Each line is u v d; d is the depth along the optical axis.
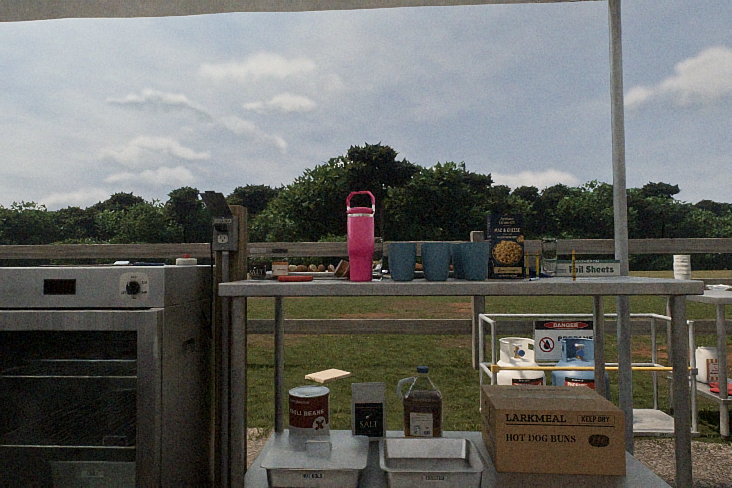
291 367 4.217
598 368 1.795
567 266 1.683
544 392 1.677
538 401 1.571
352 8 2.076
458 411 2.948
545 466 1.475
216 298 1.599
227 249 1.559
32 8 2.150
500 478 1.442
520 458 1.482
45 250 4.432
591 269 1.674
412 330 4.224
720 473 2.062
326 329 4.265
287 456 1.454
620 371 1.894
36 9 2.149
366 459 1.427
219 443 1.579
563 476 1.452
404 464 1.542
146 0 2.127
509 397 1.618
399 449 1.598
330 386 3.563
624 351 1.883
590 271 1.674
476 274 1.382
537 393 1.665
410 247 1.376
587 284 1.284
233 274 1.599
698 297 2.583
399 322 4.233
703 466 2.133
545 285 1.289
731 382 2.769
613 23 1.940
